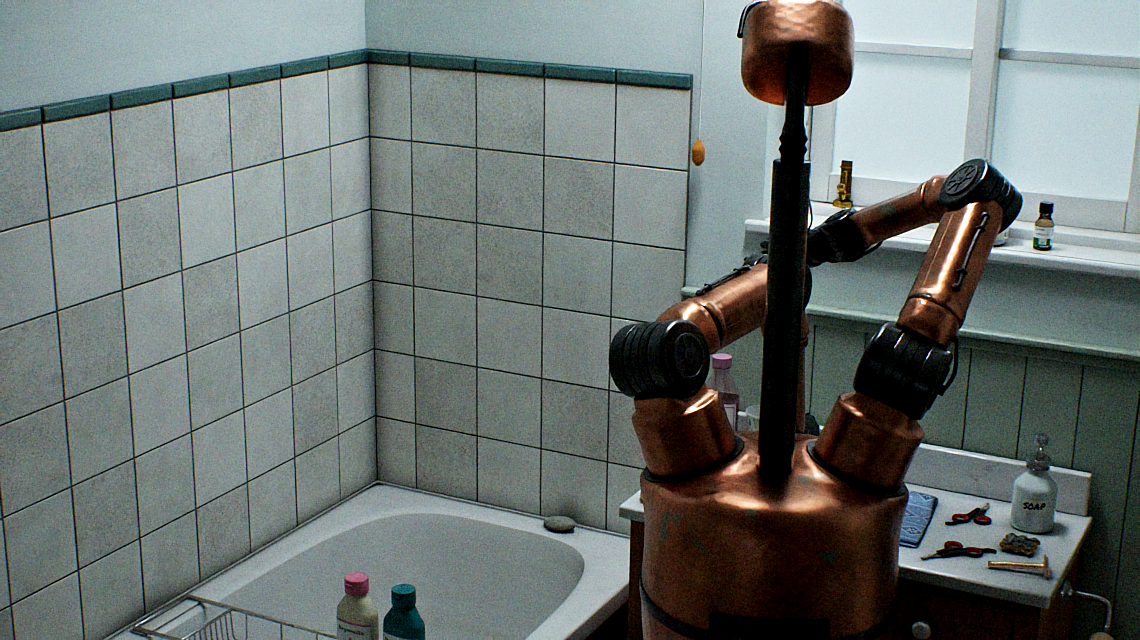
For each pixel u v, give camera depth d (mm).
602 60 3049
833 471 2301
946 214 2411
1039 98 2852
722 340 2396
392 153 3312
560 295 3214
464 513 3393
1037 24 2821
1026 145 2884
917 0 2871
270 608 3141
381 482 3544
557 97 3103
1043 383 2803
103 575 2807
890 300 2908
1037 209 2888
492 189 3224
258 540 3197
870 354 2265
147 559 2904
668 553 2262
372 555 3376
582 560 3201
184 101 2809
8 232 2495
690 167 3022
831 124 2987
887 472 2290
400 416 3479
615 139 3071
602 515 3303
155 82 2751
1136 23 2746
